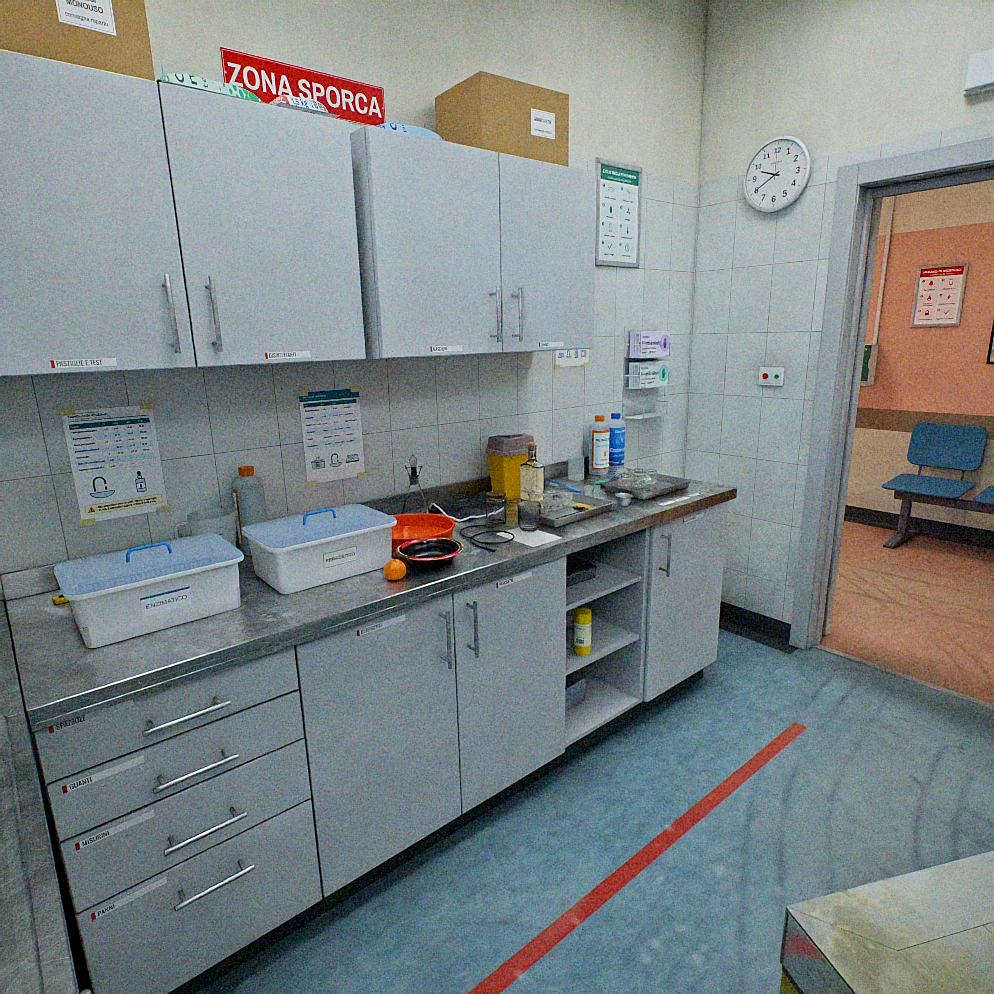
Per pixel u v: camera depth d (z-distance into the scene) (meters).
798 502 2.967
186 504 1.830
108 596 1.317
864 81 2.471
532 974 1.543
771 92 2.741
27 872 0.765
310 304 1.633
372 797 1.677
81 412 1.625
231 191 1.467
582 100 2.511
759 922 1.664
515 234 2.015
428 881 1.814
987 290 4.210
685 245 3.090
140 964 1.355
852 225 2.581
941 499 4.265
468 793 1.910
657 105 2.790
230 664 1.327
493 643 1.864
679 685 2.717
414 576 1.682
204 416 1.818
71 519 1.655
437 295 1.871
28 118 1.217
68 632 1.403
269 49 1.757
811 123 2.642
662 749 2.361
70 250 1.295
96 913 1.277
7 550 1.579
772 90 2.737
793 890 1.756
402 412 2.237
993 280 4.177
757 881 1.788
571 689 2.389
